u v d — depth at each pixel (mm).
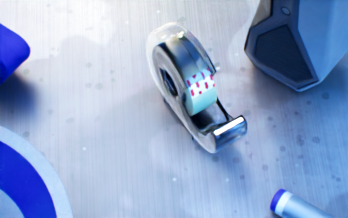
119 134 692
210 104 665
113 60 730
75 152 686
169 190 664
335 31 637
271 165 670
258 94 704
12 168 612
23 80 725
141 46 736
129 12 756
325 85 705
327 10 610
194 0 758
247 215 649
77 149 687
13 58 689
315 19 623
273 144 679
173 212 654
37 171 598
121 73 723
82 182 672
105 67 727
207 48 731
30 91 719
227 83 711
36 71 729
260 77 713
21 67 732
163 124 695
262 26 666
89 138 692
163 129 692
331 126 684
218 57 725
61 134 696
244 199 656
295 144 678
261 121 691
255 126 689
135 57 730
